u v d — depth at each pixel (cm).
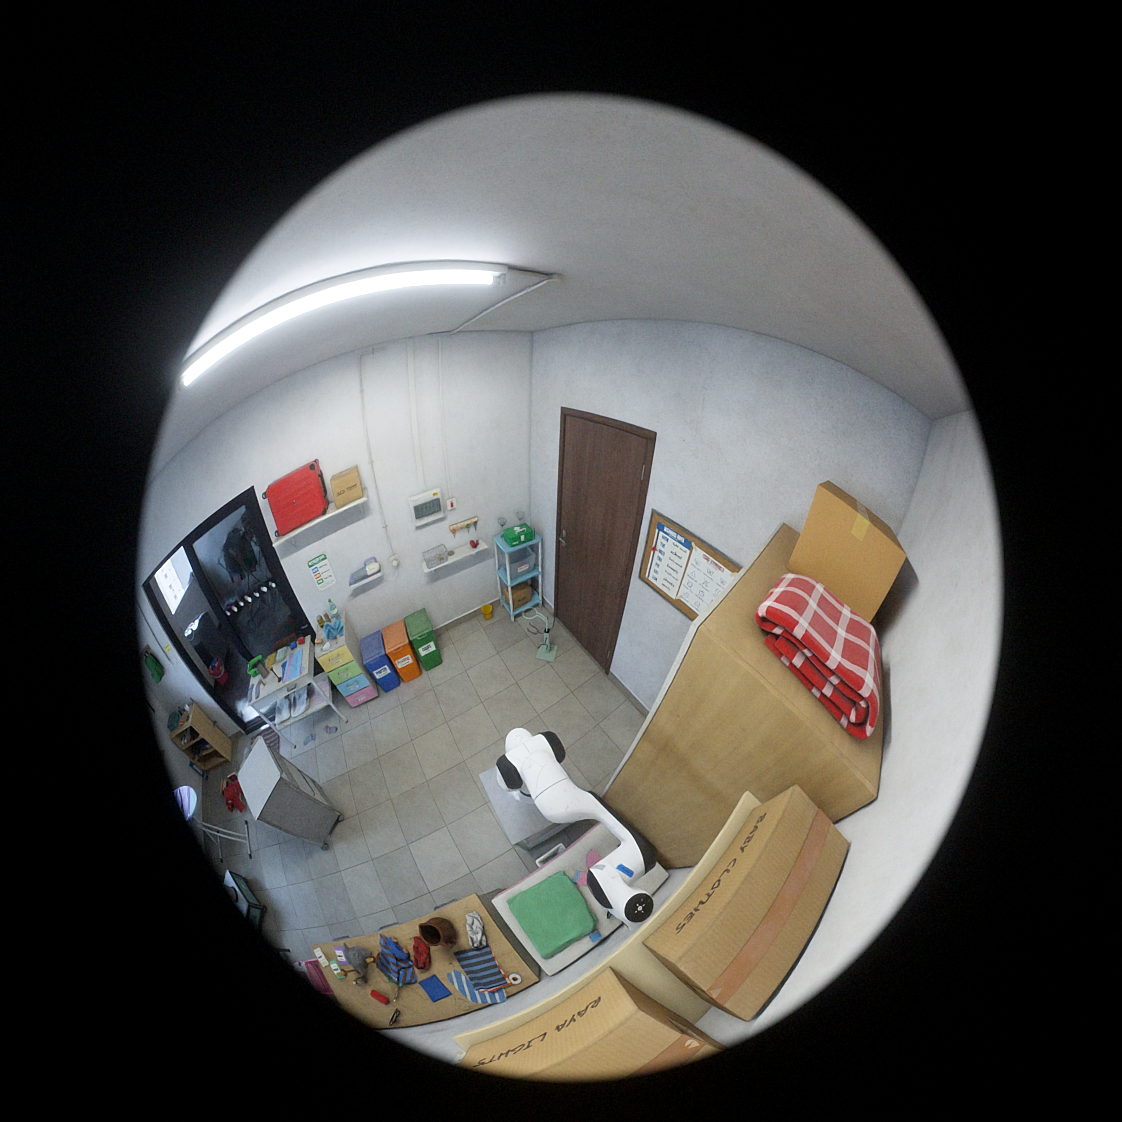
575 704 252.1
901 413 34.6
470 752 207.4
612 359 148.0
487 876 133.4
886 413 41.2
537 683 266.2
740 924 15.4
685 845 75.3
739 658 44.3
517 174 15.1
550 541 288.1
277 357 49.4
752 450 104.4
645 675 229.1
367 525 190.5
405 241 27.3
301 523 130.0
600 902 38.2
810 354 60.1
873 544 40.4
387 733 203.1
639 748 81.1
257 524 112.9
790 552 77.7
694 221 23.1
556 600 316.8
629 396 150.9
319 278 22.5
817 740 30.7
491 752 210.3
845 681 30.6
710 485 131.3
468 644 293.2
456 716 230.4
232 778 84.0
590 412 182.4
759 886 18.9
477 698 247.2
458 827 158.2
